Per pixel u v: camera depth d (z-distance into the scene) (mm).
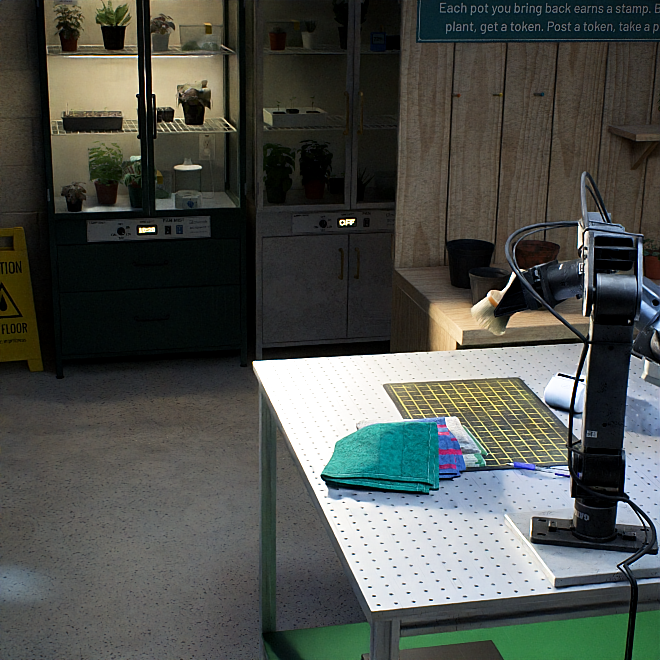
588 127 3467
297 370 2634
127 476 4192
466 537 1910
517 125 3416
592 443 1826
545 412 2414
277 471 4250
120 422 4654
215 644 3207
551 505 2023
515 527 1911
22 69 5149
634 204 3573
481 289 3063
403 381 2578
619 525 1900
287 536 3791
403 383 2559
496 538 1909
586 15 3364
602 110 3470
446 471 2114
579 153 3485
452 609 1724
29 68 5155
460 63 3325
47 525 3836
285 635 2831
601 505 1841
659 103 3496
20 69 5147
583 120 3457
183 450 4411
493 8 3298
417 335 3274
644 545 1795
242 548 3712
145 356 5386
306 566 3612
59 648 3178
